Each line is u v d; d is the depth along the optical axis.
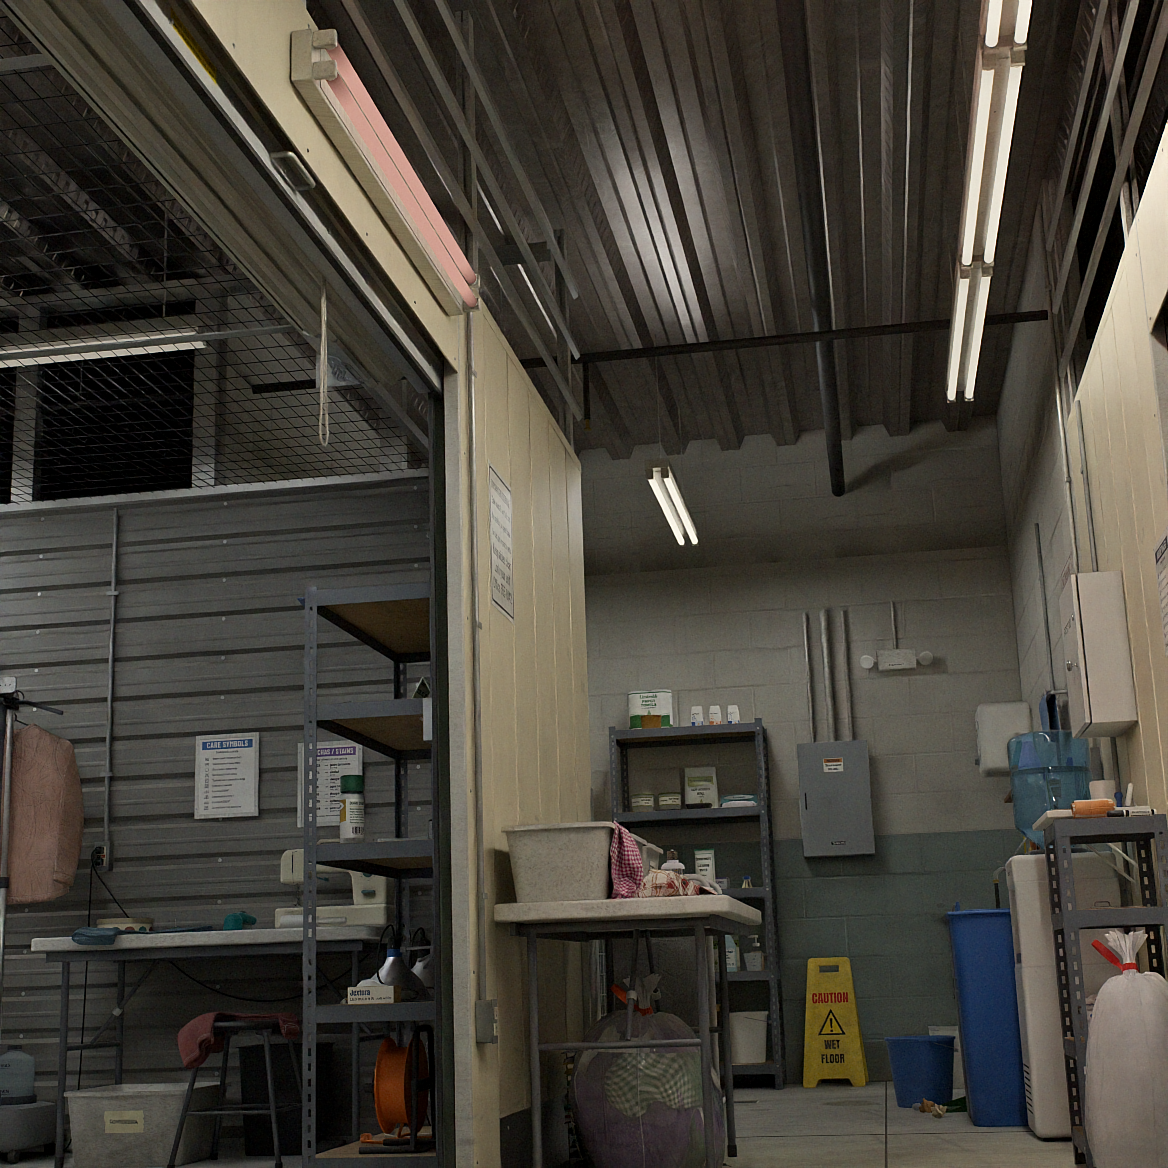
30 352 5.054
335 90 3.300
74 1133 5.515
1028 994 5.373
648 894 4.346
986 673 8.761
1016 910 5.701
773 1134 5.837
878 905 8.599
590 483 9.357
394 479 6.436
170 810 6.299
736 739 8.884
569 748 5.750
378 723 4.897
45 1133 5.861
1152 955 4.755
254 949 5.529
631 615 9.153
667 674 9.048
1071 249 5.684
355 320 4.171
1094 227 6.779
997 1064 5.873
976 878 8.546
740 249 6.702
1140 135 6.039
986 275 5.239
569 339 6.332
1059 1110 5.281
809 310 7.542
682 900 4.252
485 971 4.215
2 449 9.062
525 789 4.974
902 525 9.007
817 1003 8.290
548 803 5.310
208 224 3.626
